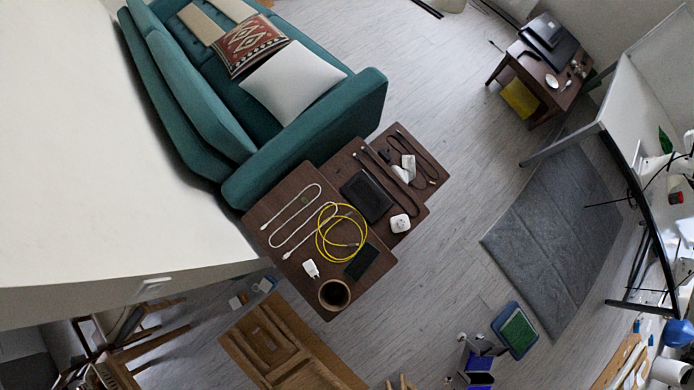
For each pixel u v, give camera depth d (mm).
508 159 1539
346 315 1406
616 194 1475
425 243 1464
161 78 804
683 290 573
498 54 1695
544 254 1422
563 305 1351
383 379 1331
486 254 1442
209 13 1309
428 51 1692
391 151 1100
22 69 178
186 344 1375
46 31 267
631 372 1056
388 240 979
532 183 1504
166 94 778
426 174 1080
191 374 1336
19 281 108
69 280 182
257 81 1064
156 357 1351
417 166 1087
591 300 1343
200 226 671
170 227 515
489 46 1709
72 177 273
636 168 698
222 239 752
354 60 1681
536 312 1357
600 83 1361
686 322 889
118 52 824
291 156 937
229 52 1097
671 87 631
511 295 1391
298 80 1038
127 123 594
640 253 1337
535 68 1206
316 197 947
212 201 908
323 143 1028
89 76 463
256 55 1120
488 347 1126
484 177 1522
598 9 977
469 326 1371
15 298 102
